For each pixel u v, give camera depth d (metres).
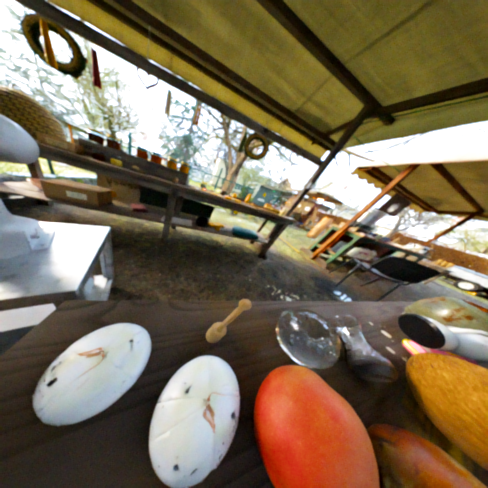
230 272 1.310
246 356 0.162
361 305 0.359
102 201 1.197
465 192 2.064
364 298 1.704
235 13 0.842
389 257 1.397
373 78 0.961
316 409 0.090
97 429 0.092
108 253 0.620
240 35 0.935
